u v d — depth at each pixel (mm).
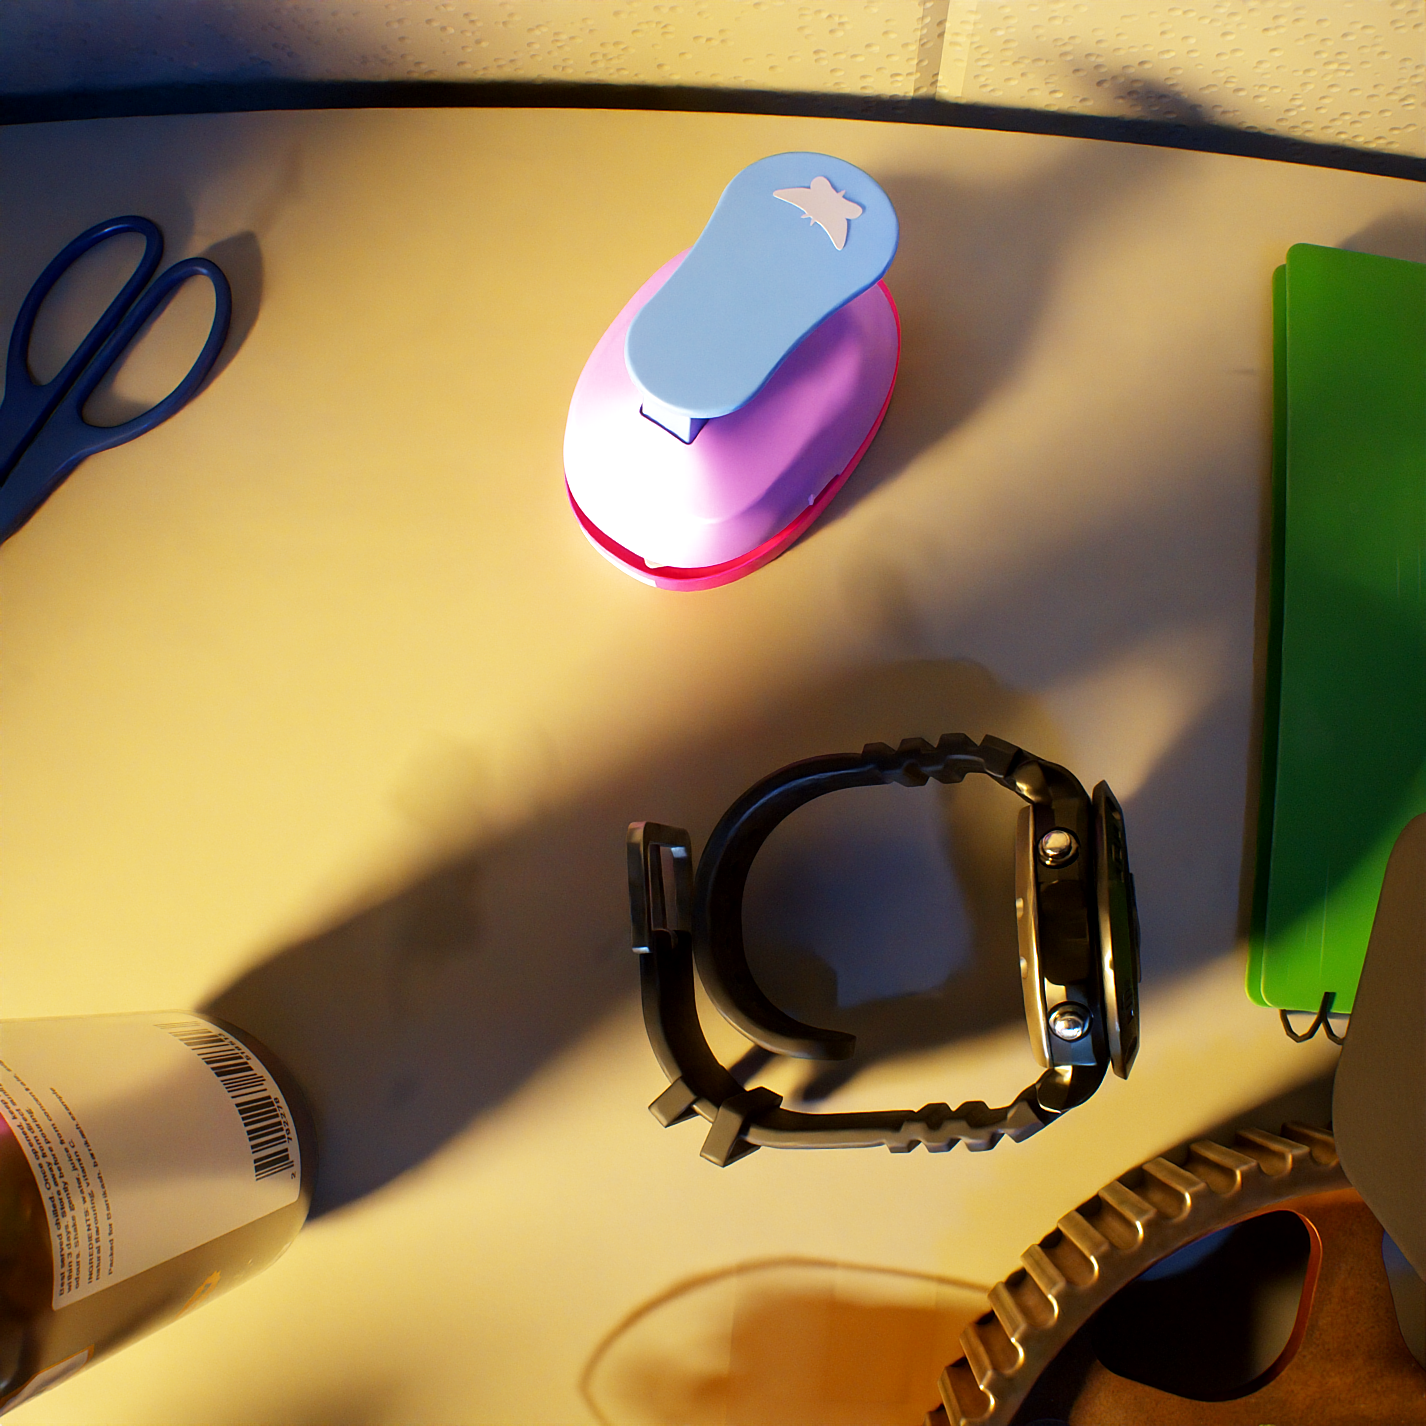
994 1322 256
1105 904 219
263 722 285
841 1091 269
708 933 249
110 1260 171
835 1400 258
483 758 282
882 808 278
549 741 282
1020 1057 269
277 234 304
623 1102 270
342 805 282
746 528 265
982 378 292
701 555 269
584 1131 270
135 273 299
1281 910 260
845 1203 265
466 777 282
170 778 284
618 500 265
